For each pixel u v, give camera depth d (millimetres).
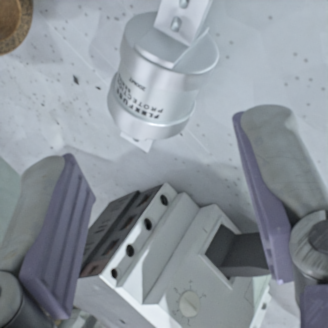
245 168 79
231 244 177
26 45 175
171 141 171
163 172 187
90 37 155
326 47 115
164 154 179
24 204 87
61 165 94
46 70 180
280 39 120
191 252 166
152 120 130
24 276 71
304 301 54
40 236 78
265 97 136
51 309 77
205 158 168
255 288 183
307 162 73
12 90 202
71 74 174
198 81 119
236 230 186
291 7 112
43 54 174
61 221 84
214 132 157
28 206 85
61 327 3248
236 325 170
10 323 66
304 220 62
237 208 179
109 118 180
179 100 124
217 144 160
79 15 151
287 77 127
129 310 166
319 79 122
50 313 78
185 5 112
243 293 177
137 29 119
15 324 67
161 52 112
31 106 203
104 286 162
